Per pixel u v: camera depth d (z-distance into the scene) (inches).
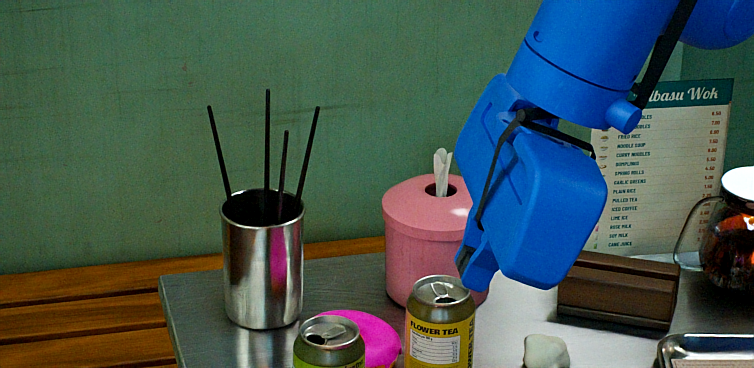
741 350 72.36
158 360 92.93
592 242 77.76
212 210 101.67
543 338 70.69
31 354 93.01
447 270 73.49
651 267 74.53
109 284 99.37
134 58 96.21
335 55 98.94
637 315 73.82
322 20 97.77
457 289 68.21
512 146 45.78
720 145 76.41
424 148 103.04
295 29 97.64
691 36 45.16
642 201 77.15
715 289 76.90
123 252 101.58
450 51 100.51
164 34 95.98
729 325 74.34
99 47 95.45
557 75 43.90
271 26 97.22
